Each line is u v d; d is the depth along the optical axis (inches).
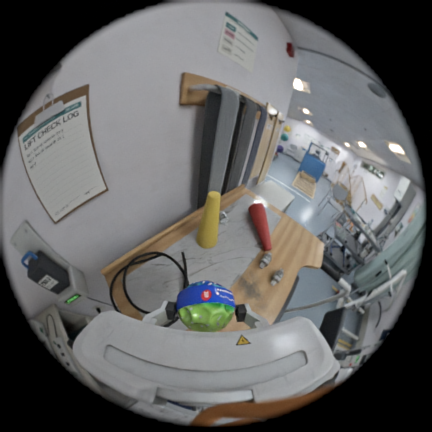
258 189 43.33
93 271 13.83
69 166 5.81
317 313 31.96
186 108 12.61
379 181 46.63
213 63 8.83
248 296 10.60
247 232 16.73
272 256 14.33
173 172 18.31
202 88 9.17
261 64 12.11
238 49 7.56
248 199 22.28
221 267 12.76
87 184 8.50
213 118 14.38
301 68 20.60
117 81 4.60
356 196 104.01
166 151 15.10
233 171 22.27
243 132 17.12
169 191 20.01
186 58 6.61
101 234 13.24
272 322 8.33
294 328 2.22
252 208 17.63
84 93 2.85
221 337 2.44
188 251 13.67
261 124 19.33
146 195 16.82
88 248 11.90
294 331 2.09
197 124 15.66
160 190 18.41
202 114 14.94
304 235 17.54
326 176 199.02
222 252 14.14
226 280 11.73
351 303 20.82
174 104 11.12
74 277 8.49
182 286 10.71
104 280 16.83
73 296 6.78
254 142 21.56
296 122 192.10
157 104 9.73
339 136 104.41
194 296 4.05
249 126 17.20
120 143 9.73
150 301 8.93
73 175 6.62
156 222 21.67
